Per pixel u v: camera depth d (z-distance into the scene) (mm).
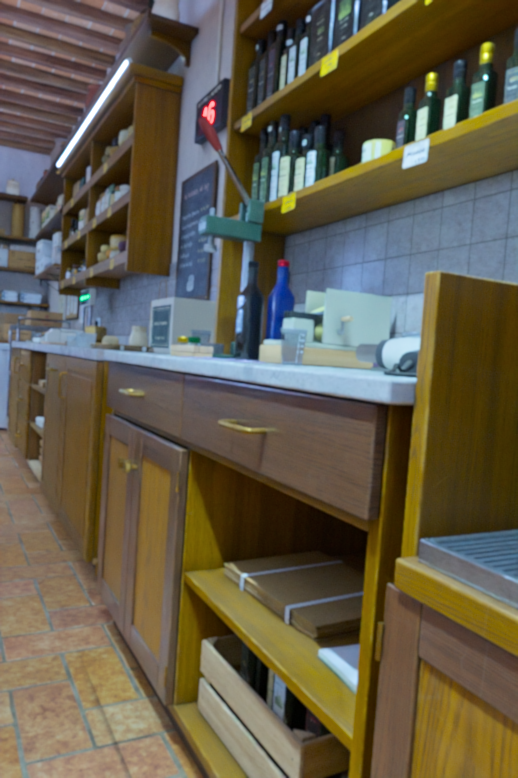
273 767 1080
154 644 1467
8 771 1294
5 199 7076
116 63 3519
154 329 2540
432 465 700
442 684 636
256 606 1198
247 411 1051
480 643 585
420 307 1560
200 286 2893
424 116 1291
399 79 1619
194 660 1389
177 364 1334
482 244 1386
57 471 2882
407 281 1608
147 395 1569
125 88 3314
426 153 1217
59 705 1542
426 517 702
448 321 694
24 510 3290
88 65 4892
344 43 1496
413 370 974
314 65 1618
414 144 1251
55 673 1691
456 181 1423
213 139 1757
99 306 4859
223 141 2769
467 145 1191
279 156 1859
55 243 5596
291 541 1483
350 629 1098
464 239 1435
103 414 2240
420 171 1368
